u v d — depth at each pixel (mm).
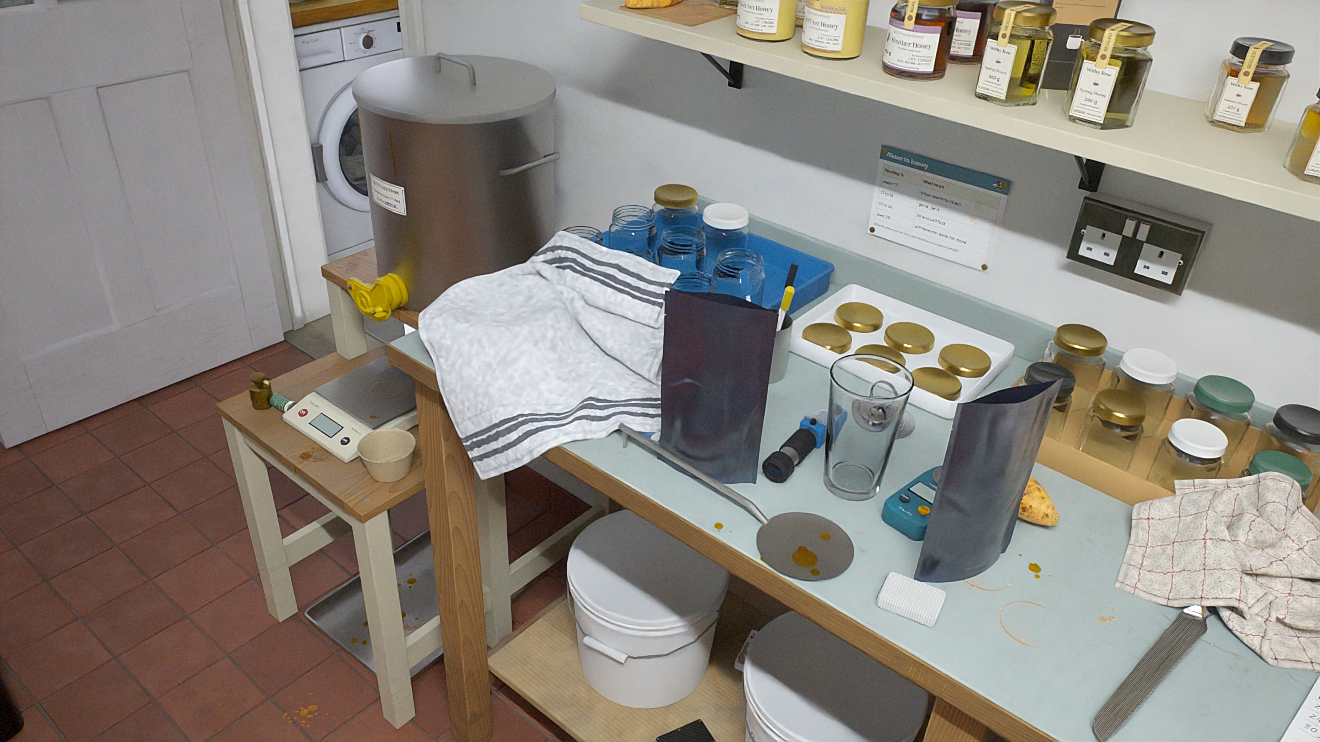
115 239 2525
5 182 2300
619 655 1631
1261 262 1188
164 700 1933
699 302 1055
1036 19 1052
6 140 2267
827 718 1445
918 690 1495
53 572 2199
